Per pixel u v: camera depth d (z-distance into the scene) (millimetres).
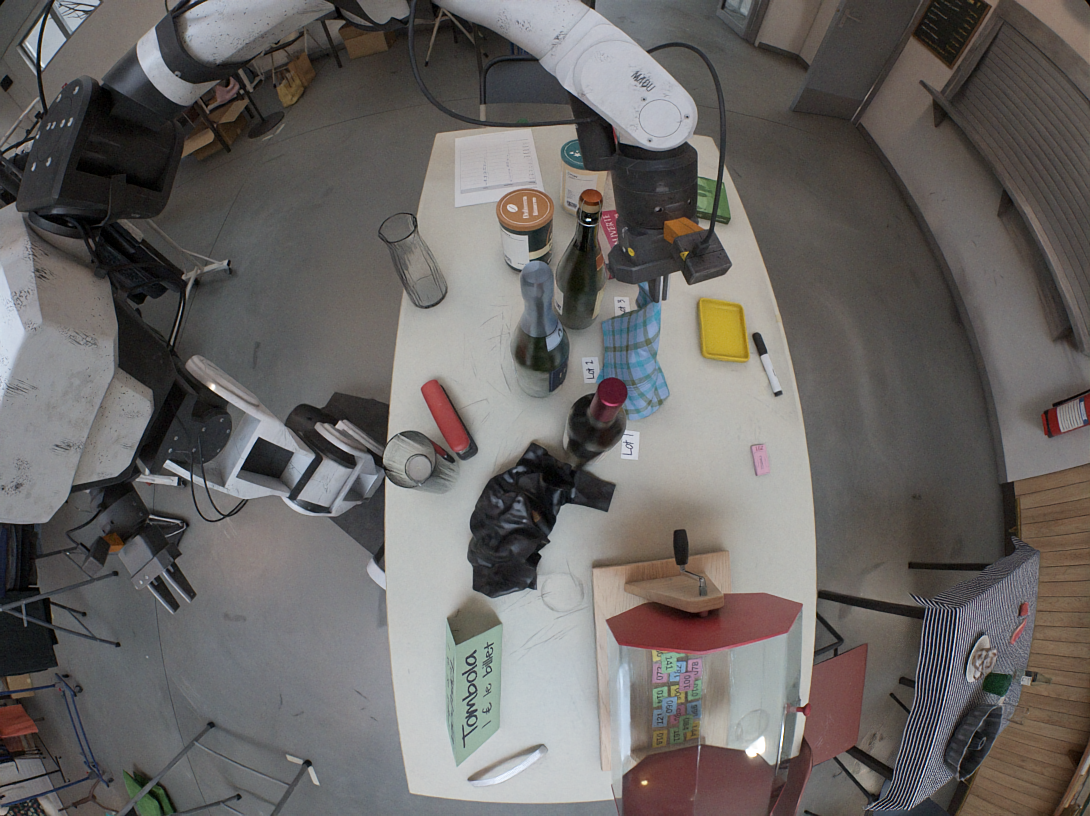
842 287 1609
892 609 826
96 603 1153
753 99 2066
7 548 530
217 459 1401
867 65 1460
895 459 1380
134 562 324
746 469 651
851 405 1447
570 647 579
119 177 140
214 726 1051
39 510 136
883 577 1245
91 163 107
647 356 555
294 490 642
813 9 1732
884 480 1357
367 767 1074
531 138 866
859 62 1450
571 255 536
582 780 507
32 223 85
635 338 557
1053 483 869
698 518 631
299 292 1605
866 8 933
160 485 1364
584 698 555
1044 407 949
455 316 728
